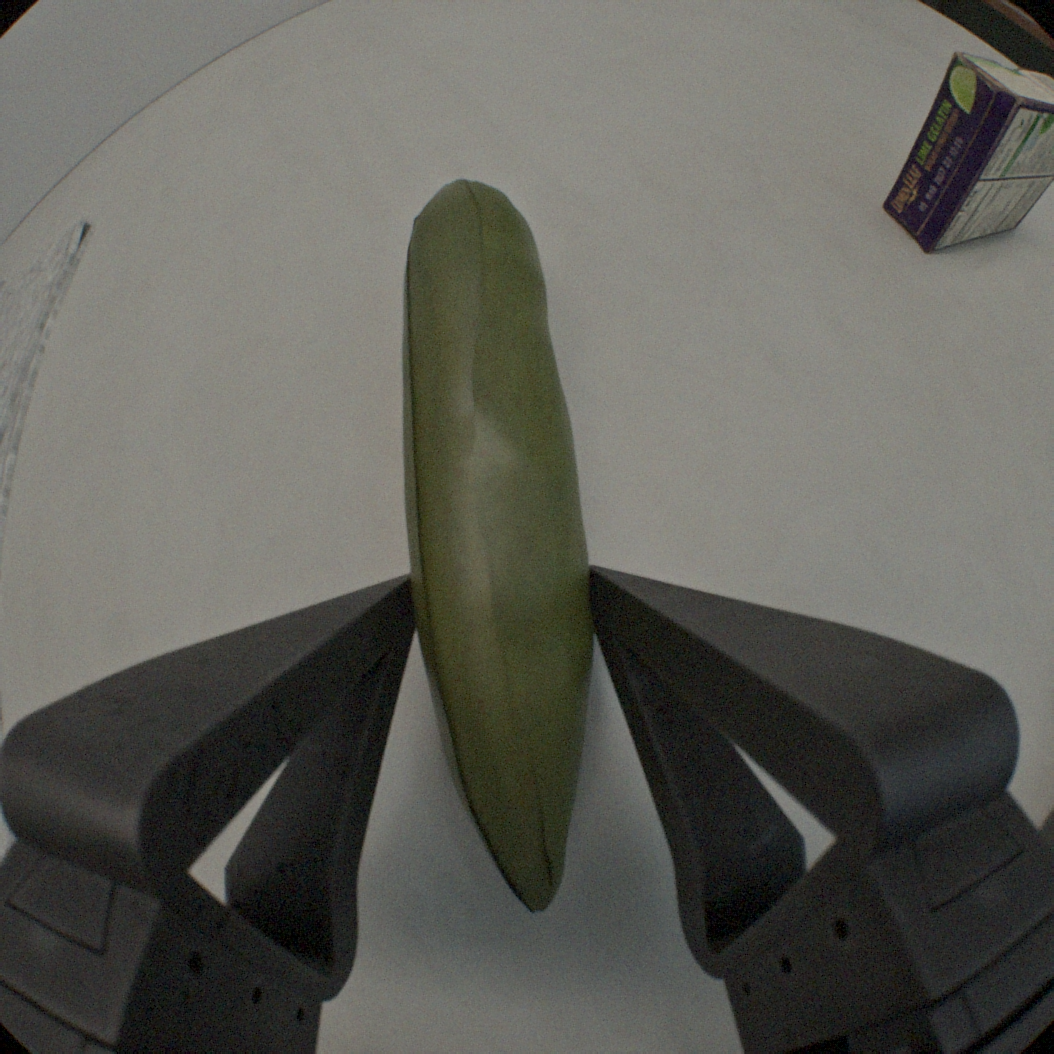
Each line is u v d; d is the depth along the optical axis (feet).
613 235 0.427
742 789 0.192
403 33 0.661
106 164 0.800
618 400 0.383
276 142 0.587
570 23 0.586
